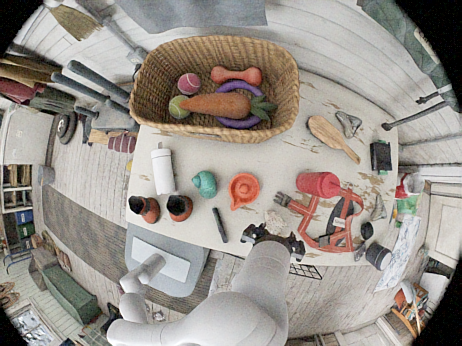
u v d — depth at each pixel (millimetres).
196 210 499
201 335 99
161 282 894
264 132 303
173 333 125
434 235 585
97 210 1285
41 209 1509
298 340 1046
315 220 455
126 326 194
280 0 183
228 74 417
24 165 1327
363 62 256
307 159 454
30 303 541
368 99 411
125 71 635
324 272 1052
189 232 504
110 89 517
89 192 1294
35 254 1173
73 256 1398
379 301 926
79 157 1307
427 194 800
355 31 165
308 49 339
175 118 489
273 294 168
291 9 205
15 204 1163
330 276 1044
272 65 370
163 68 404
